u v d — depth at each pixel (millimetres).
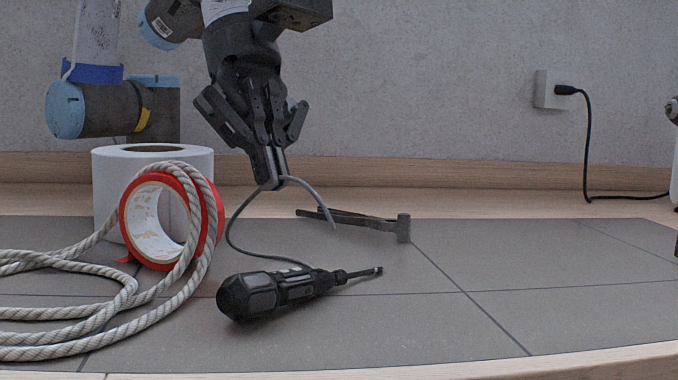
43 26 926
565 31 1090
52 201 807
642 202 1024
